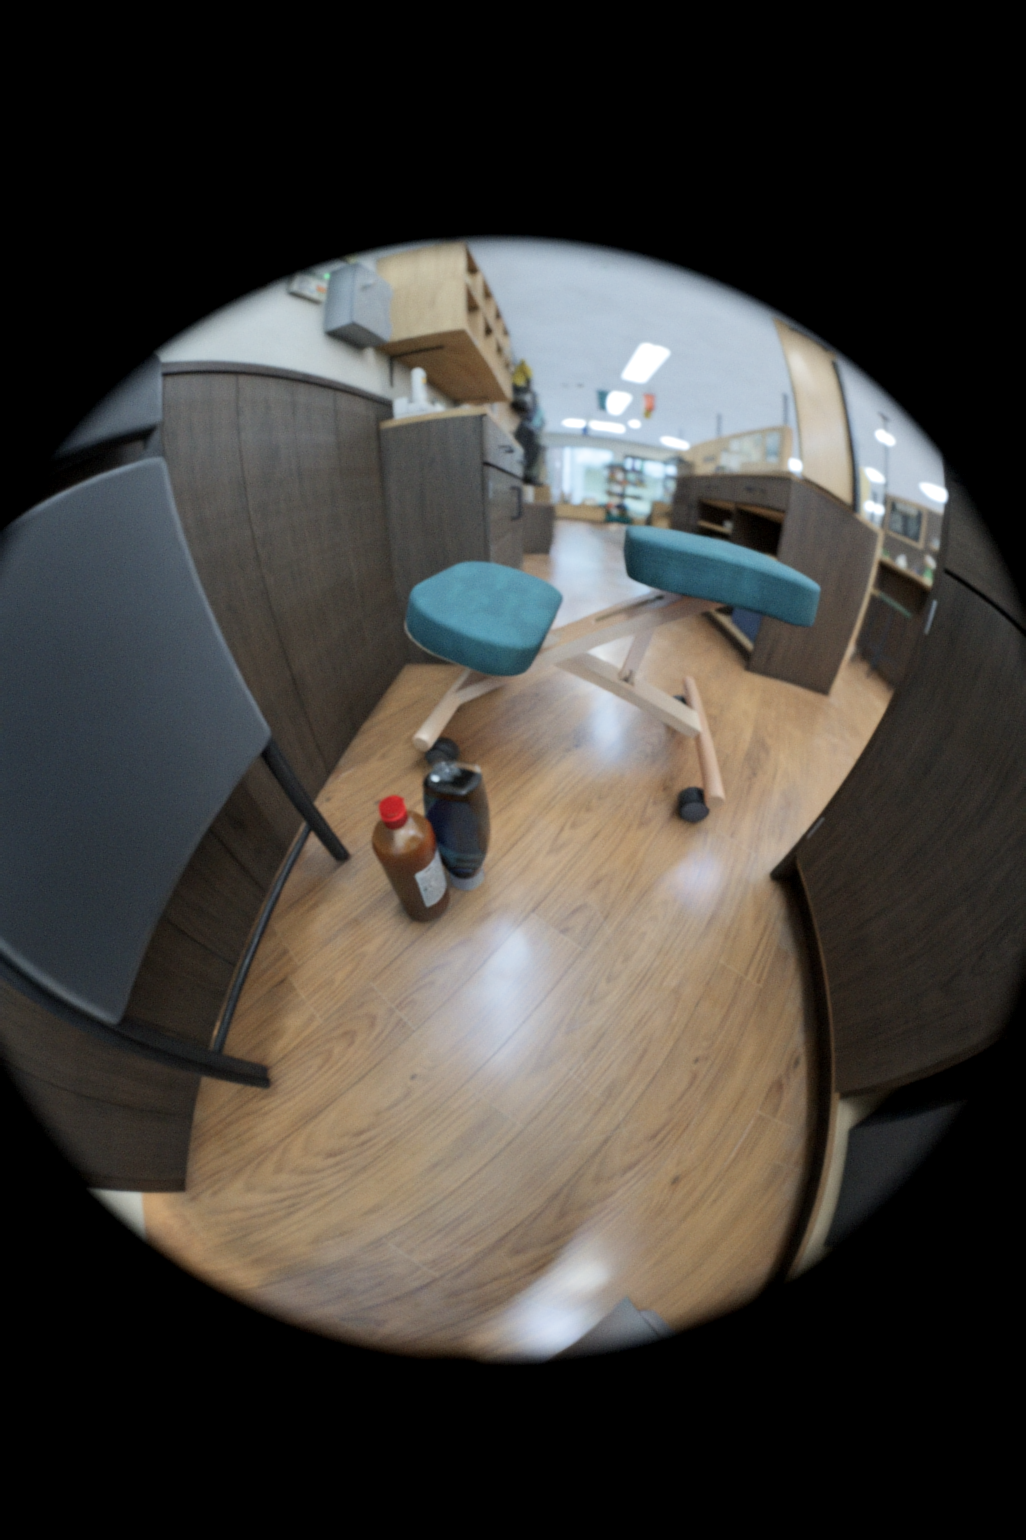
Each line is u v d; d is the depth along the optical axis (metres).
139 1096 0.172
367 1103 0.341
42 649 0.073
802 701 1.028
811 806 0.671
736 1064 0.344
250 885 0.512
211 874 0.420
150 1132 0.151
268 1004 0.423
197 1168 0.180
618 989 0.454
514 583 0.675
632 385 1.970
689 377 1.312
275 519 0.394
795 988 0.402
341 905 0.551
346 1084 0.357
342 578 0.652
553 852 0.620
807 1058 0.312
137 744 0.184
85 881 0.130
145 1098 0.180
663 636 1.310
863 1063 0.181
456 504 0.713
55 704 0.098
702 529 1.431
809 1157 0.178
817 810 0.661
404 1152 0.295
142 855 0.190
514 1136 0.317
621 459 5.559
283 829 0.605
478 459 0.610
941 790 0.168
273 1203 0.187
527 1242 0.192
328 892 0.567
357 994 0.452
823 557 0.690
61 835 0.111
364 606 0.776
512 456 0.911
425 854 0.420
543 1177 0.271
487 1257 0.173
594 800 0.698
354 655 0.784
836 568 0.692
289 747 0.601
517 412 1.921
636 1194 0.233
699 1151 0.261
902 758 0.239
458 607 0.529
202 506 0.244
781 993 0.403
